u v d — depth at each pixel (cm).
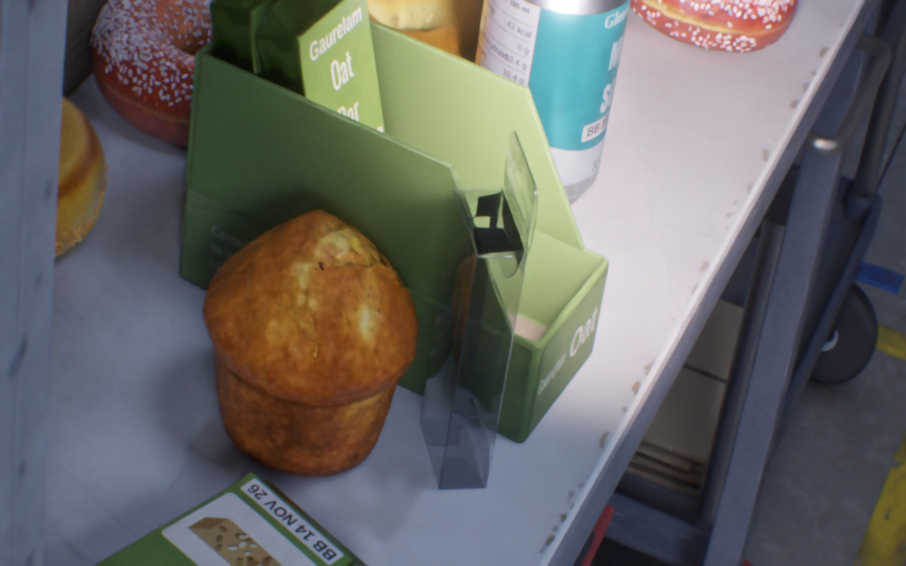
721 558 187.7
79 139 96.0
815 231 170.6
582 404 93.8
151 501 85.1
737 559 187.1
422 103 95.0
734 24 116.6
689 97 114.7
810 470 243.7
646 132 111.3
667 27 117.7
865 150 245.2
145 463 86.7
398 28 110.5
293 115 89.6
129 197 100.3
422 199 88.3
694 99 114.6
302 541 81.5
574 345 93.1
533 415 90.9
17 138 51.7
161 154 103.3
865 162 245.7
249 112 90.6
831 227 247.6
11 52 50.1
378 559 84.7
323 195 90.6
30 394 56.8
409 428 90.9
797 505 238.7
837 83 164.4
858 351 251.3
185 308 94.7
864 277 247.0
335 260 84.6
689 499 207.9
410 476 88.6
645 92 114.3
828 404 253.4
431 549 85.6
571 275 95.1
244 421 86.4
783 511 237.6
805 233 171.0
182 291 95.6
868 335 249.8
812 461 245.0
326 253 84.6
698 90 115.4
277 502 82.8
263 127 90.6
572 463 90.8
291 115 89.6
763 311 189.1
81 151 95.5
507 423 90.9
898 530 237.8
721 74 117.0
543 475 89.9
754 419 180.3
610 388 95.0
